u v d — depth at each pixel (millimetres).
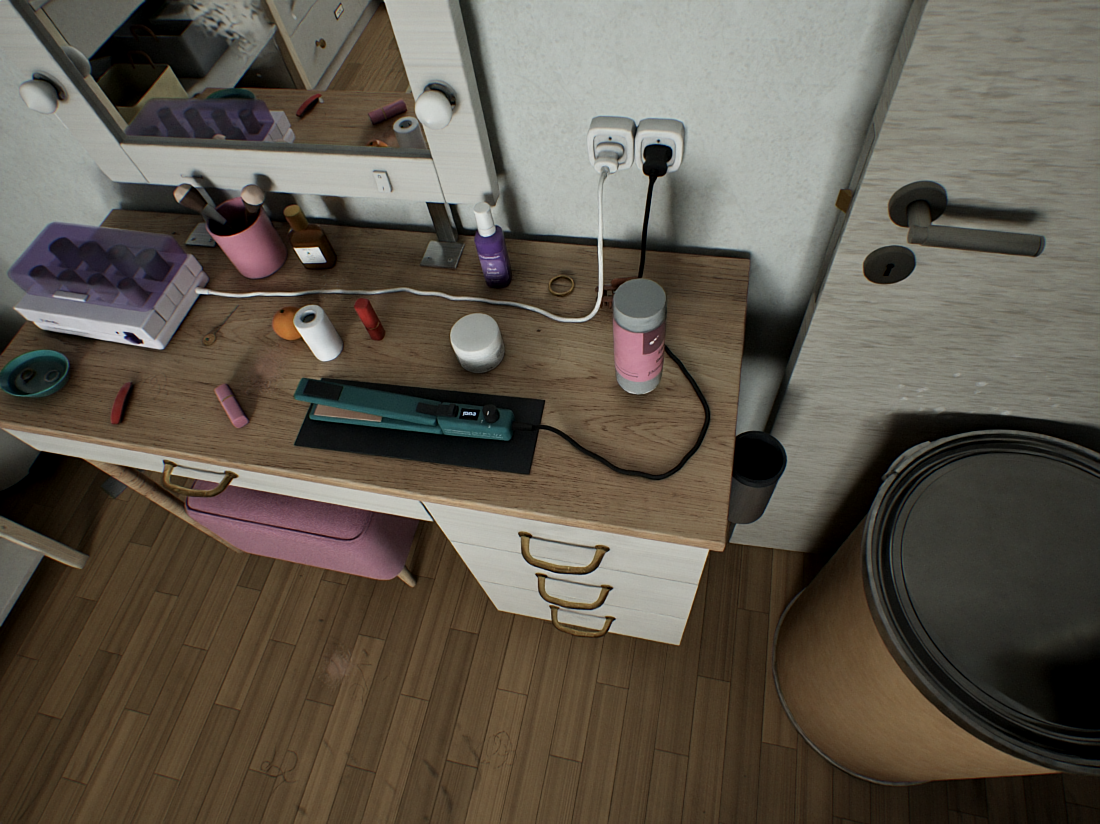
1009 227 640
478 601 1505
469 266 1014
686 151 854
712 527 761
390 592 1538
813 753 1277
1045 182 591
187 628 1543
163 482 964
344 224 1122
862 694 928
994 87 527
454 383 904
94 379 978
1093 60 496
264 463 870
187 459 907
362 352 949
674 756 1301
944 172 602
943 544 816
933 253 685
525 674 1412
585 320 929
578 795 1284
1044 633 751
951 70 522
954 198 623
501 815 1280
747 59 732
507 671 1419
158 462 999
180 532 1676
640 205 948
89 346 1014
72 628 1572
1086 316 720
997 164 585
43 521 1736
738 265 959
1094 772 676
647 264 978
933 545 817
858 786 1241
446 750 1351
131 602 1591
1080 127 542
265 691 1449
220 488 949
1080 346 762
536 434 846
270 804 1331
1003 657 743
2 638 1577
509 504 803
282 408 913
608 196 947
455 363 921
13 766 1421
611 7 716
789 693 1269
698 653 1397
